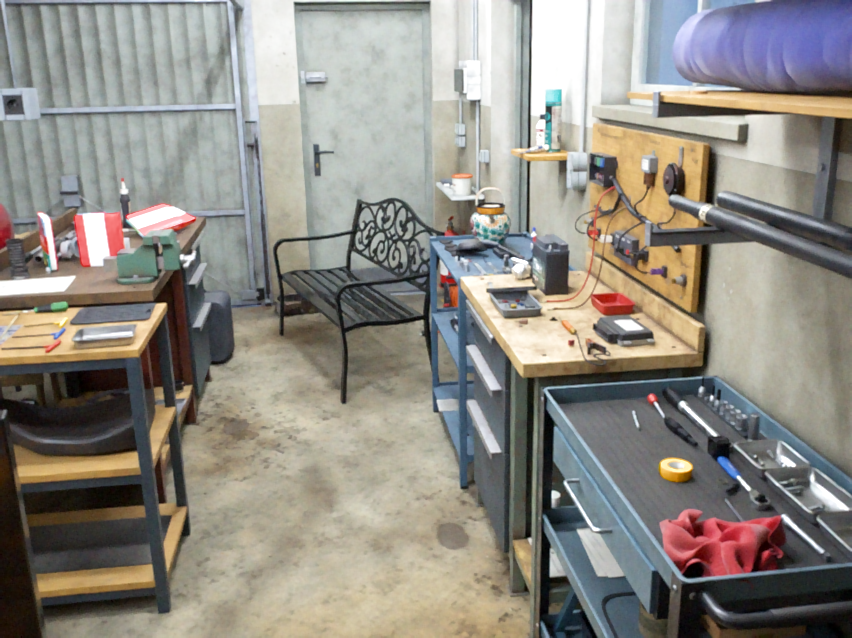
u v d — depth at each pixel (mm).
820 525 1444
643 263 2446
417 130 5835
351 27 5584
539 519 2100
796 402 1760
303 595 2631
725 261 2036
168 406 2833
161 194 5579
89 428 2508
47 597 2492
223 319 4627
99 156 5451
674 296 2242
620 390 2042
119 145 5456
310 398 4206
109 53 5292
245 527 3029
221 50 5376
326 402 4152
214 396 4256
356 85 5694
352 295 4615
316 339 5124
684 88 2436
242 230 5711
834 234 1399
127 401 2628
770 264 1832
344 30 5584
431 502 3178
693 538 1366
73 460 2459
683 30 1669
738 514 1504
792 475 1626
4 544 1744
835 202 1589
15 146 5372
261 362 4738
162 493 3108
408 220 4488
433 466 3465
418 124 5825
